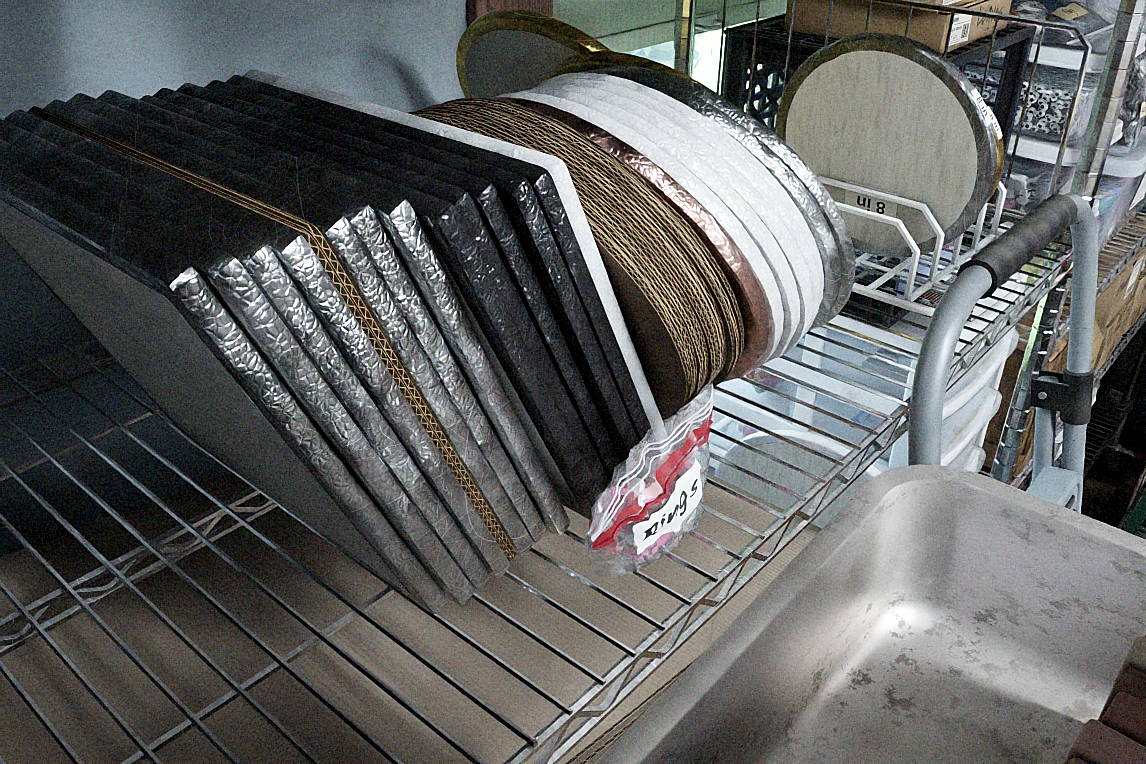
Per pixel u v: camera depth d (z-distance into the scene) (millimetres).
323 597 671
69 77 723
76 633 609
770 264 567
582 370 519
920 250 865
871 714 272
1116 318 1870
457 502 483
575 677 627
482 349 456
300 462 421
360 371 404
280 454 441
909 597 302
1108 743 183
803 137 885
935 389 686
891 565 295
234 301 344
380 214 388
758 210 558
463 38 867
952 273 903
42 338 778
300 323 372
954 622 299
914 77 784
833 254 620
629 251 501
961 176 802
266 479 543
